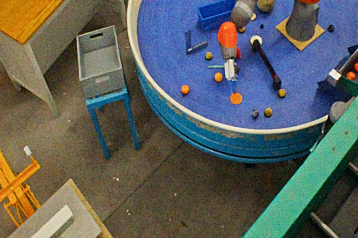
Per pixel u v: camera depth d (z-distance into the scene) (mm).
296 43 3080
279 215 1530
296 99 2837
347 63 2588
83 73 3165
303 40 3078
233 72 2628
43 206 2534
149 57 3123
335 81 2508
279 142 2669
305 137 2683
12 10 3352
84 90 3015
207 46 3138
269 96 2865
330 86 2680
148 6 3407
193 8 3358
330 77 2525
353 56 2621
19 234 2451
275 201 1559
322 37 3108
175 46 3161
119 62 3022
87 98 3082
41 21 3258
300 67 2976
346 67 2595
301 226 1760
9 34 3211
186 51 3089
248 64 3022
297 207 1540
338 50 3034
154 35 3235
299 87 2887
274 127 2736
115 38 3208
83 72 3184
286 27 3142
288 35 3126
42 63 3886
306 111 2782
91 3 4216
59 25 3908
